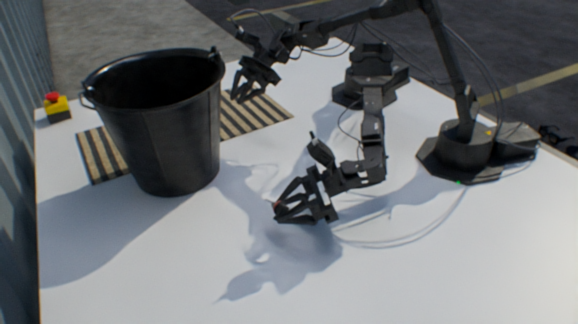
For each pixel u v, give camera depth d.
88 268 0.849
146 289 0.799
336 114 1.296
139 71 1.054
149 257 0.865
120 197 1.027
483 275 0.782
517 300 0.734
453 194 0.970
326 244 0.868
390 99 1.335
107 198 1.027
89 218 0.971
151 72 1.069
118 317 0.752
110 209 0.993
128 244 0.898
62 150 1.216
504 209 0.921
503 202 0.939
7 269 0.900
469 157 0.997
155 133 0.873
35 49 2.859
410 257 0.828
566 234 0.851
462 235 0.866
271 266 0.829
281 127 1.251
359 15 0.973
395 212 0.933
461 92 0.965
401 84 1.416
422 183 1.008
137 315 0.753
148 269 0.839
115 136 0.914
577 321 0.693
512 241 0.845
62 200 1.030
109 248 0.891
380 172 0.826
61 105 1.334
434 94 1.367
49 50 3.990
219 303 0.766
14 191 1.135
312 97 1.395
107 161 1.149
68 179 1.099
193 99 0.847
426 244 0.852
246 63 1.116
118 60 1.020
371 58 1.011
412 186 1.001
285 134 1.219
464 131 0.987
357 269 0.811
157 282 0.811
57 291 0.805
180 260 0.854
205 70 1.042
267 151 1.153
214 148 1.008
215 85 0.886
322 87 1.450
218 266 0.836
